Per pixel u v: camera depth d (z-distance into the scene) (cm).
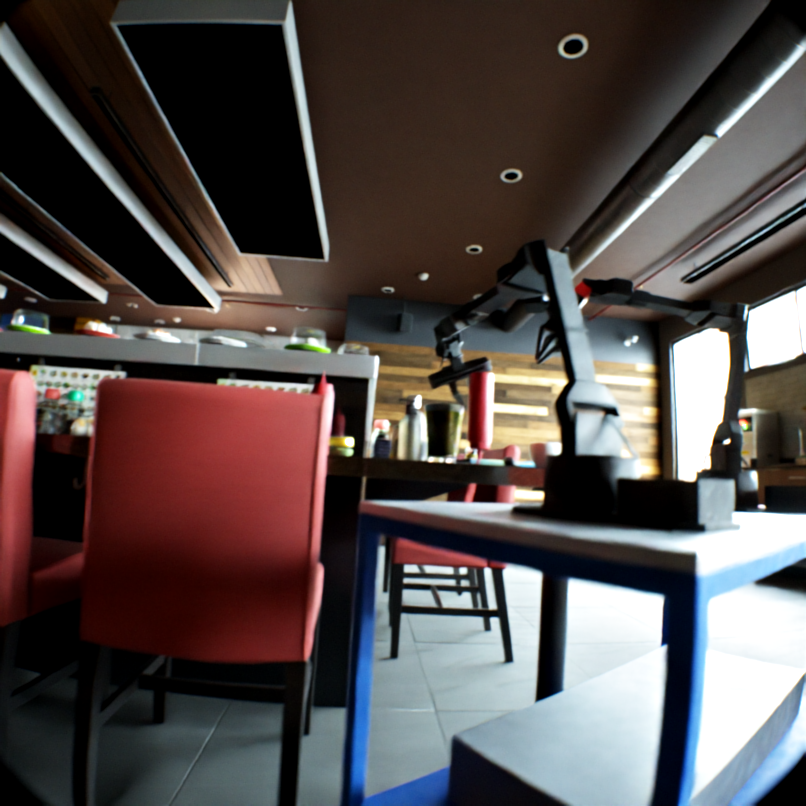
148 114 302.7
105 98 269.9
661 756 30.9
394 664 167.9
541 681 94.7
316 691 132.6
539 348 106.7
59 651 128.8
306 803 88.0
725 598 277.4
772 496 86.9
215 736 109.9
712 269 443.0
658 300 104.2
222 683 100.1
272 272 567.7
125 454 79.3
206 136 287.0
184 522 78.4
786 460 413.8
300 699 80.3
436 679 156.8
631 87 259.6
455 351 110.6
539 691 94.7
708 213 378.7
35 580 86.1
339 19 231.2
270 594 80.5
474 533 50.0
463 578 240.1
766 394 447.2
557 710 73.3
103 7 215.0
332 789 93.6
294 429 83.1
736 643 192.3
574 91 268.7
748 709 69.4
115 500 78.9
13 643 78.7
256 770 97.8
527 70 256.9
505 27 229.7
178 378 144.8
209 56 223.5
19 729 94.1
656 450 624.5
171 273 513.8
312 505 83.8
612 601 273.0
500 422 616.8
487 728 67.2
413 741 116.0
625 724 67.9
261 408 81.6
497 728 67.3
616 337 646.9
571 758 58.8
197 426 79.7
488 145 325.7
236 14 201.7
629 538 39.2
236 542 79.4
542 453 103.0
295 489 82.8
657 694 78.4
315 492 83.7
